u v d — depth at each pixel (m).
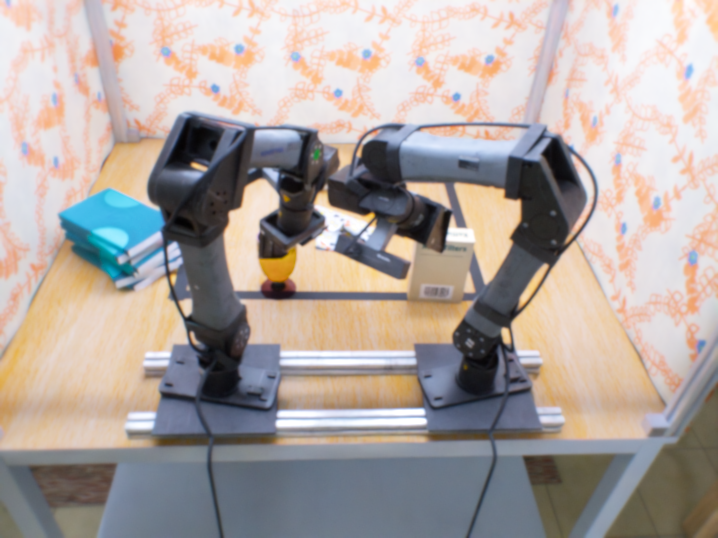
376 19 1.517
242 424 0.941
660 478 1.997
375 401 1.037
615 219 1.263
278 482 1.641
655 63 1.117
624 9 1.228
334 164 1.044
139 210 1.236
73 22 1.368
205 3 1.467
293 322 1.169
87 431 0.955
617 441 1.018
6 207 1.074
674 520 1.885
